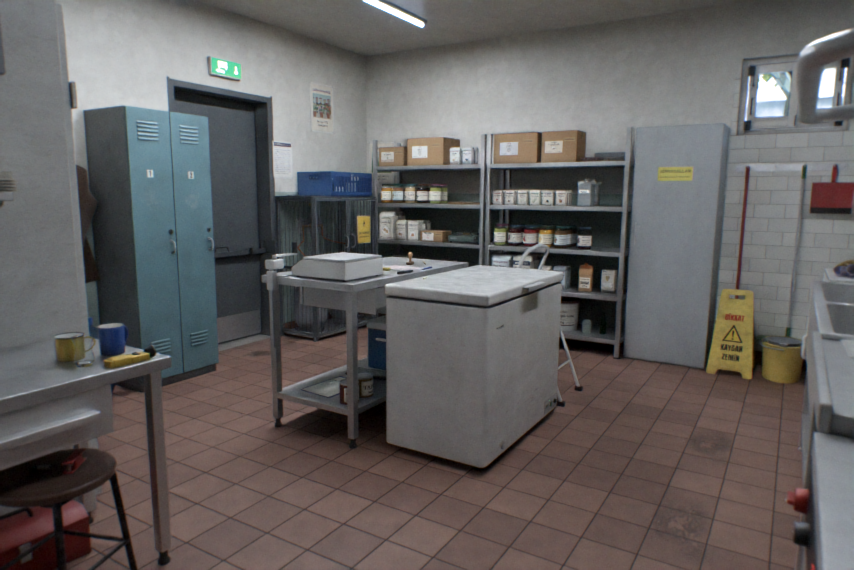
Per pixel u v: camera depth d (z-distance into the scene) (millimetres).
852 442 1109
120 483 2659
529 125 5365
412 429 2920
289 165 5390
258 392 3894
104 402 1825
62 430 1691
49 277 2206
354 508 2462
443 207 5422
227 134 4979
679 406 3693
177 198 3943
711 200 4312
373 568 2067
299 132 5470
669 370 4460
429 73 5829
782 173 4398
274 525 2331
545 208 4919
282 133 5293
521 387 3048
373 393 3282
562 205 4873
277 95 5205
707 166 4298
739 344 4316
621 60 4889
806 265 4392
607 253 4700
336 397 3213
